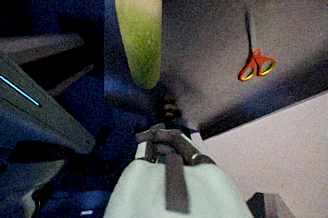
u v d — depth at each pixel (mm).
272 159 262
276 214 192
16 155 265
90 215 4496
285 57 206
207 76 244
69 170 3044
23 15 741
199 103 329
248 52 198
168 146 152
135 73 164
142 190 60
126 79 252
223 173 70
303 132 230
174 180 51
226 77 246
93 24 603
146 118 1969
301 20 158
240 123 345
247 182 295
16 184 249
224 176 67
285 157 244
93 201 5605
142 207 52
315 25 163
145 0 99
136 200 57
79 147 354
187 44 187
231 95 298
